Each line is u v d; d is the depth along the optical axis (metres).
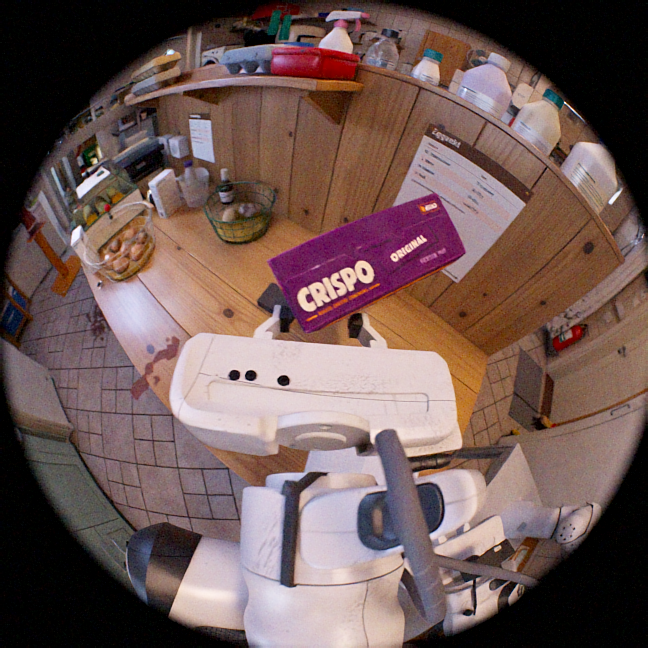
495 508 0.472
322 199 0.533
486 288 0.441
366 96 0.272
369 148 0.365
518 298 0.397
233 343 0.155
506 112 0.874
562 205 0.206
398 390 0.150
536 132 0.188
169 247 0.551
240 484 1.008
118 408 1.001
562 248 0.257
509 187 0.261
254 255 0.580
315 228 0.627
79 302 1.191
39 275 1.032
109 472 0.791
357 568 0.057
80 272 1.297
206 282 0.524
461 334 0.586
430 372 0.164
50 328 1.004
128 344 0.419
